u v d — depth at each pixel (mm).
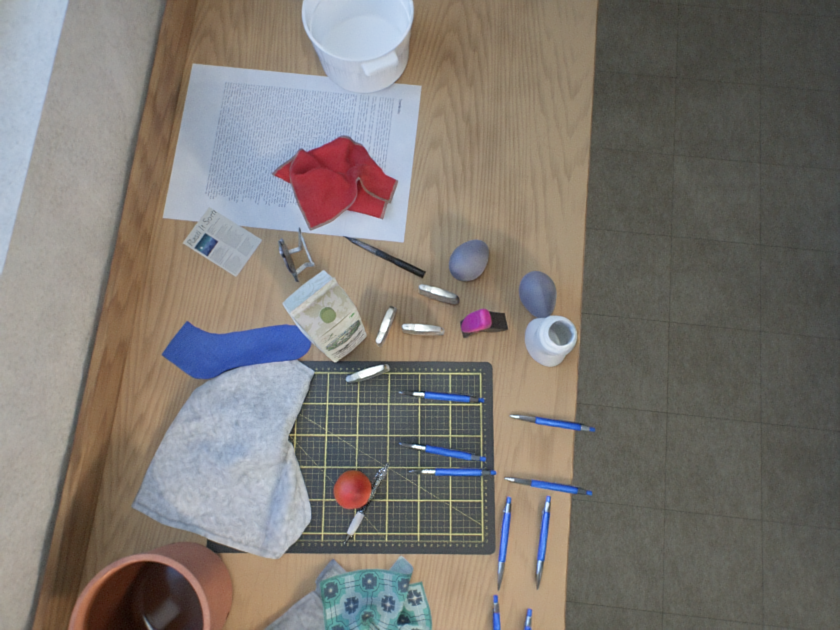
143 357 883
